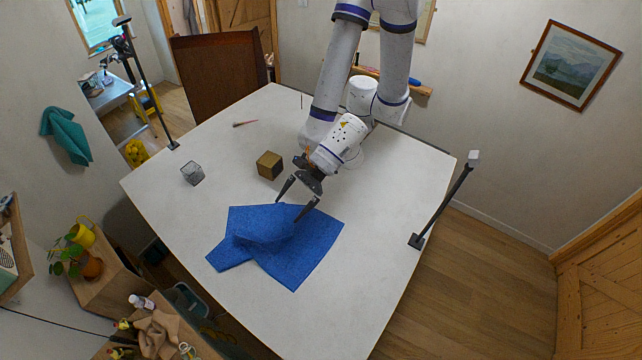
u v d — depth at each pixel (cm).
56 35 203.4
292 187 107.8
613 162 101.7
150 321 69.2
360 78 120.7
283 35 198.3
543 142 128.9
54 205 93.1
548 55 98.4
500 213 183.6
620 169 100.1
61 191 95.0
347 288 78.0
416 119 181.5
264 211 98.2
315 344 65.2
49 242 94.3
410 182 111.6
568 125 111.9
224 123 139.6
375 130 138.1
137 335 68.7
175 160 117.5
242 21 267.3
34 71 65.7
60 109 80.8
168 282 155.9
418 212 100.0
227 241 87.6
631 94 77.9
